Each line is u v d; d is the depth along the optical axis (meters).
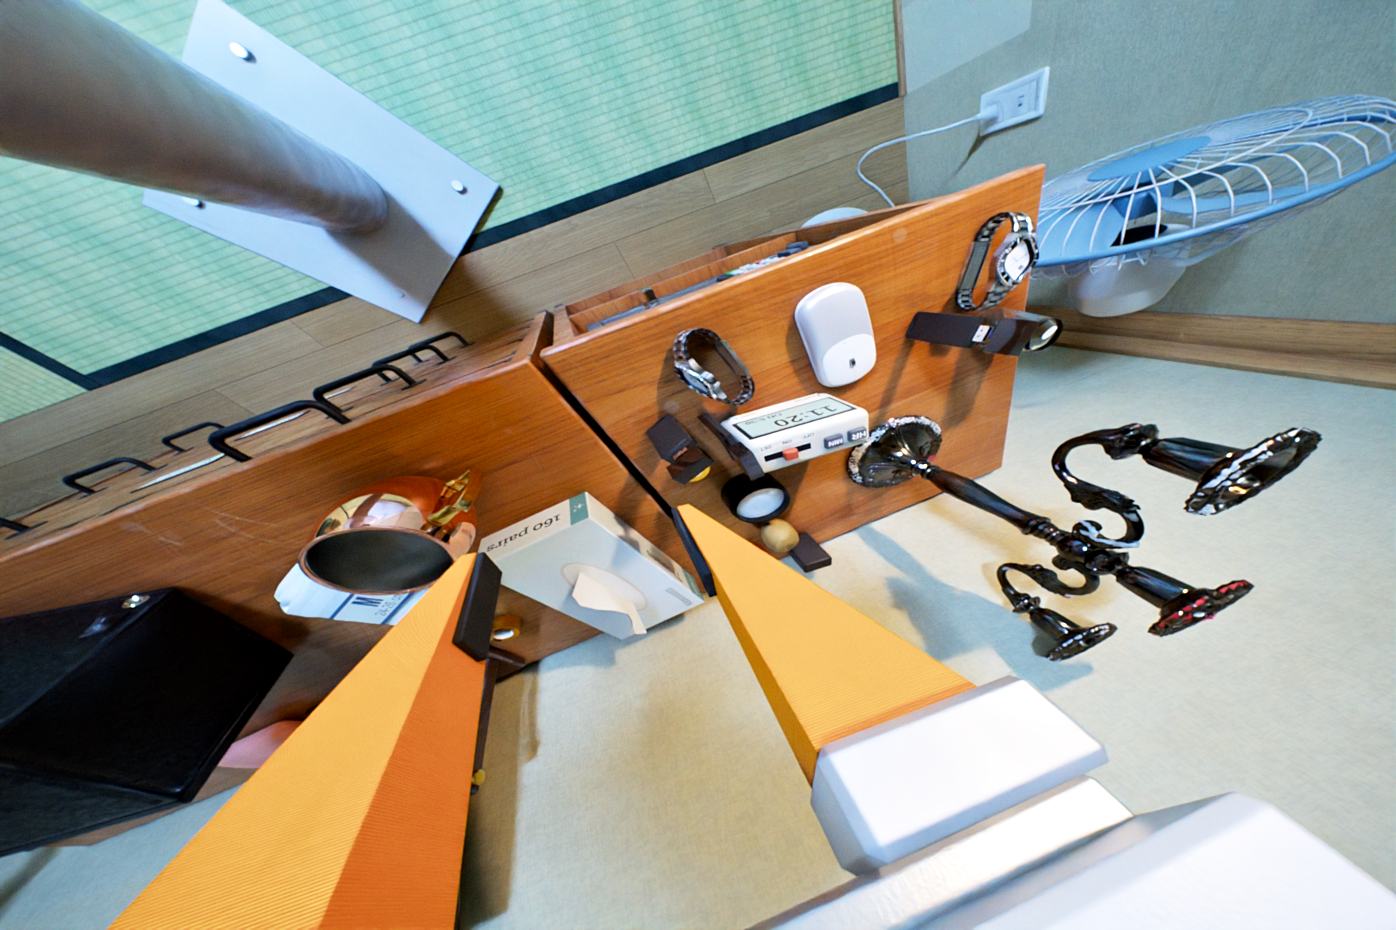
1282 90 0.463
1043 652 0.369
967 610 0.423
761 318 0.316
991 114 0.700
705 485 0.414
